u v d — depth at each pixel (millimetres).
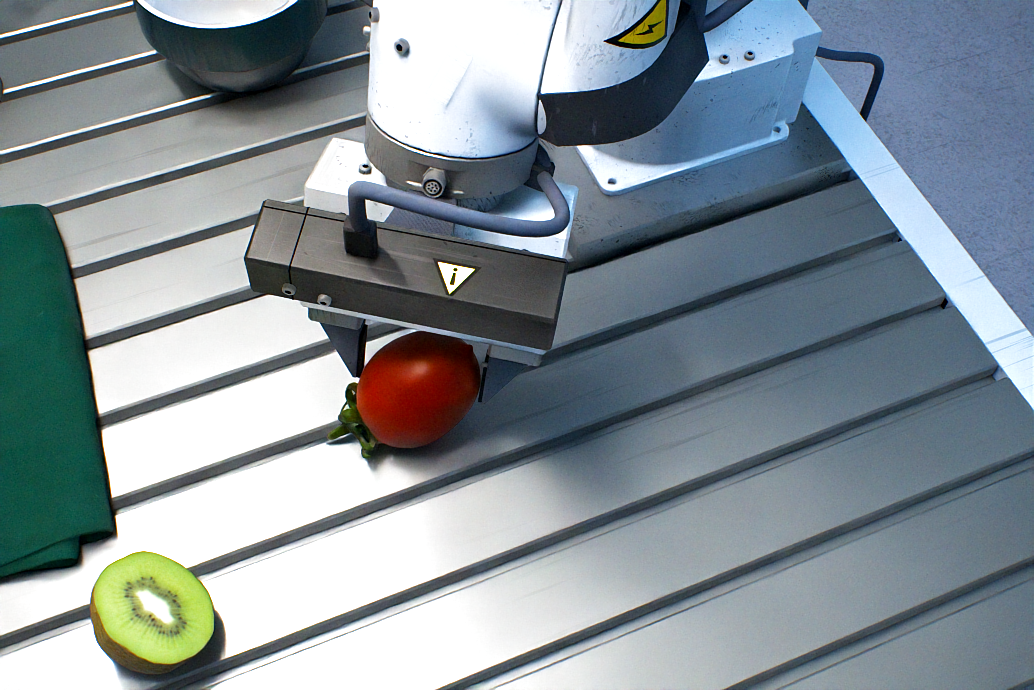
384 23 486
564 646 609
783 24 710
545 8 472
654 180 737
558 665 593
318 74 821
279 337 695
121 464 649
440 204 444
